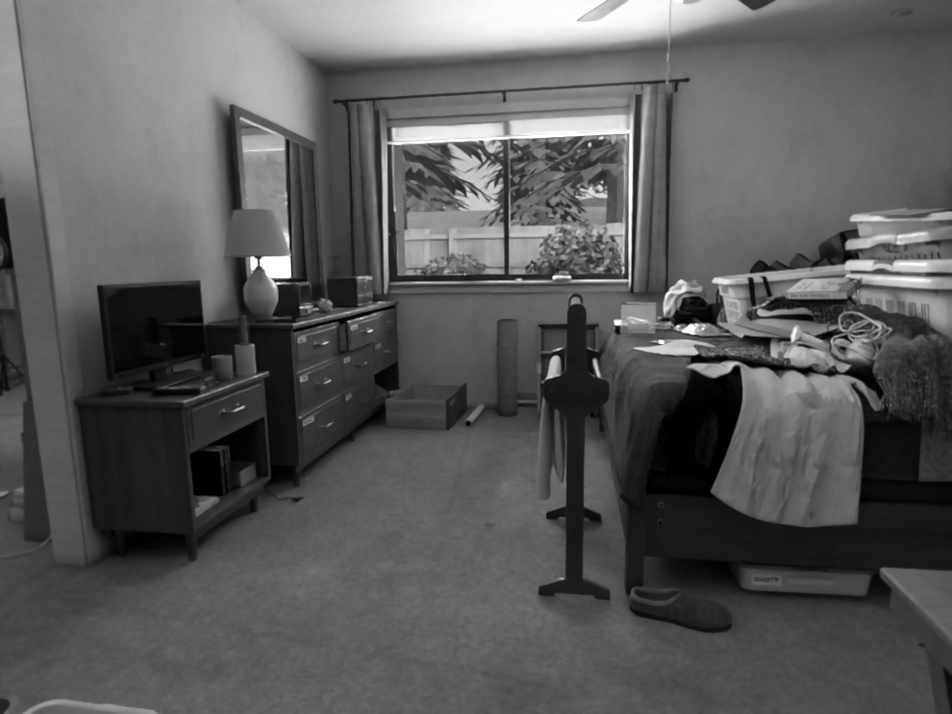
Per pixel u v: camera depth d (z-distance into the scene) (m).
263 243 2.737
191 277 2.765
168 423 2.069
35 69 1.937
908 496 1.781
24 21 1.897
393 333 4.313
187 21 2.720
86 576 2.101
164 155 2.575
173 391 2.139
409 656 1.644
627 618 1.803
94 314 2.205
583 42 3.750
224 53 3.010
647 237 3.902
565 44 3.780
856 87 3.751
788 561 1.835
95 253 2.207
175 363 2.408
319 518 2.554
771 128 3.863
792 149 3.863
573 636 1.721
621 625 1.769
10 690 1.536
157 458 2.098
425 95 4.072
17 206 1.985
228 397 2.321
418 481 2.972
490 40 3.691
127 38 2.355
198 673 1.589
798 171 3.878
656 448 1.863
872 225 2.381
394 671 1.585
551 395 1.825
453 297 4.361
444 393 4.389
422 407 3.887
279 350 2.761
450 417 3.895
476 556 2.200
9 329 6.043
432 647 1.681
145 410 2.075
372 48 3.795
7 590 2.017
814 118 3.815
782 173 3.894
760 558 1.847
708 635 1.715
